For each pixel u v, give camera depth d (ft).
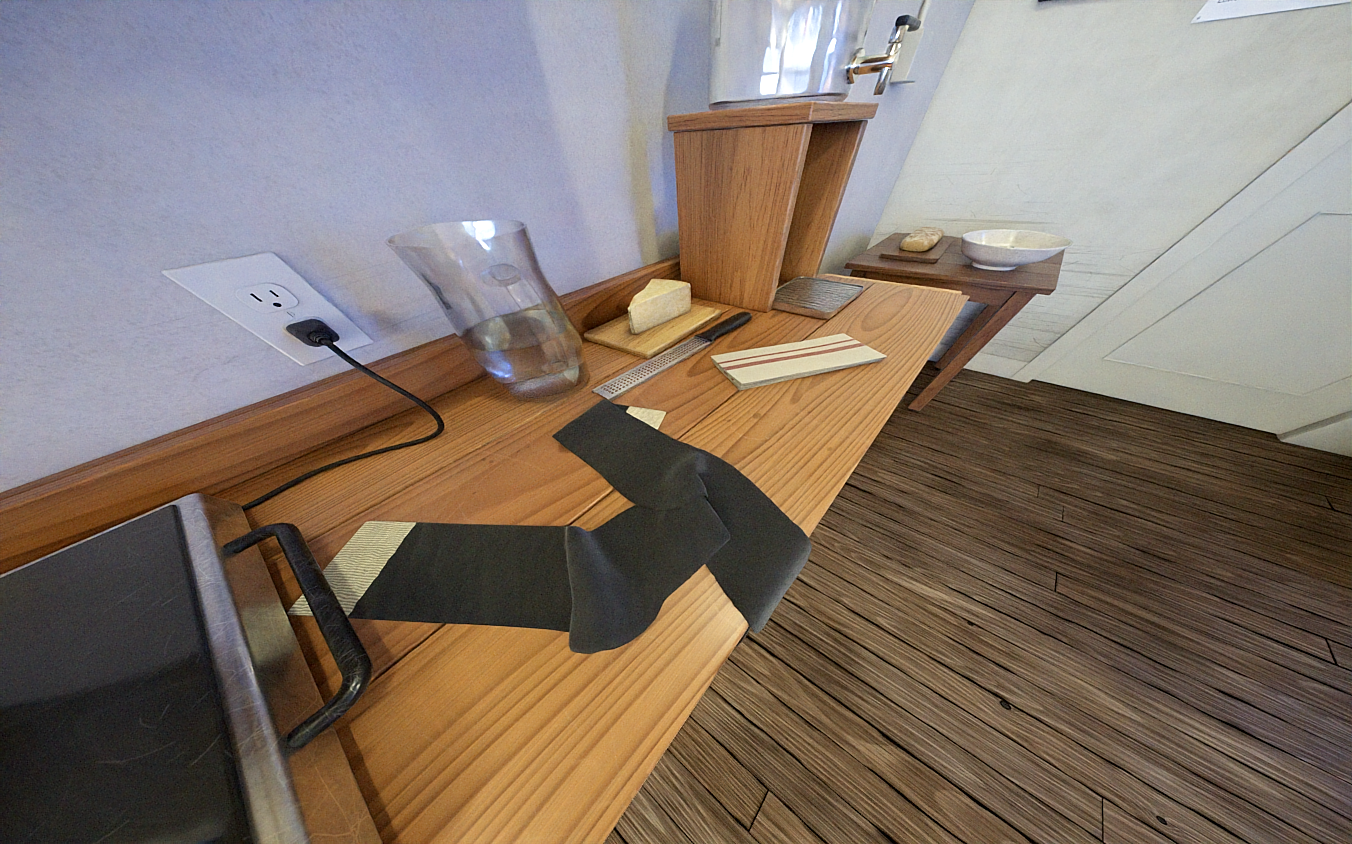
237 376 0.992
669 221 1.908
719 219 1.586
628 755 0.552
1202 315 3.912
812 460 1.018
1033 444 4.385
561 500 0.949
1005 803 2.117
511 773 0.542
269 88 0.772
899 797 2.157
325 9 0.768
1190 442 4.284
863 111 1.351
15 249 0.668
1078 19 2.992
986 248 3.224
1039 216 4.003
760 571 0.760
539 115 1.179
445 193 1.109
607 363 1.514
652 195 1.722
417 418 1.271
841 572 3.254
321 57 0.799
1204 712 2.388
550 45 1.095
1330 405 3.869
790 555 0.788
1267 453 4.093
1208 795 2.102
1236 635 2.722
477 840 0.492
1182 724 2.348
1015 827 2.044
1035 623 2.853
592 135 1.345
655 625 0.696
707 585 0.752
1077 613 2.894
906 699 2.519
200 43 0.688
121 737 0.486
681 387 1.343
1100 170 3.518
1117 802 2.099
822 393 1.269
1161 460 4.090
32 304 0.711
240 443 1.001
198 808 0.429
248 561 0.764
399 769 0.552
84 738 0.487
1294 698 2.421
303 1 0.744
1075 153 3.527
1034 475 4.011
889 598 3.057
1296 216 3.142
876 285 2.075
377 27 0.833
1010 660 2.668
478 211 1.205
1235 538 3.322
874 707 2.493
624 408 1.246
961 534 3.491
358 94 0.869
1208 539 3.327
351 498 0.991
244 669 0.554
